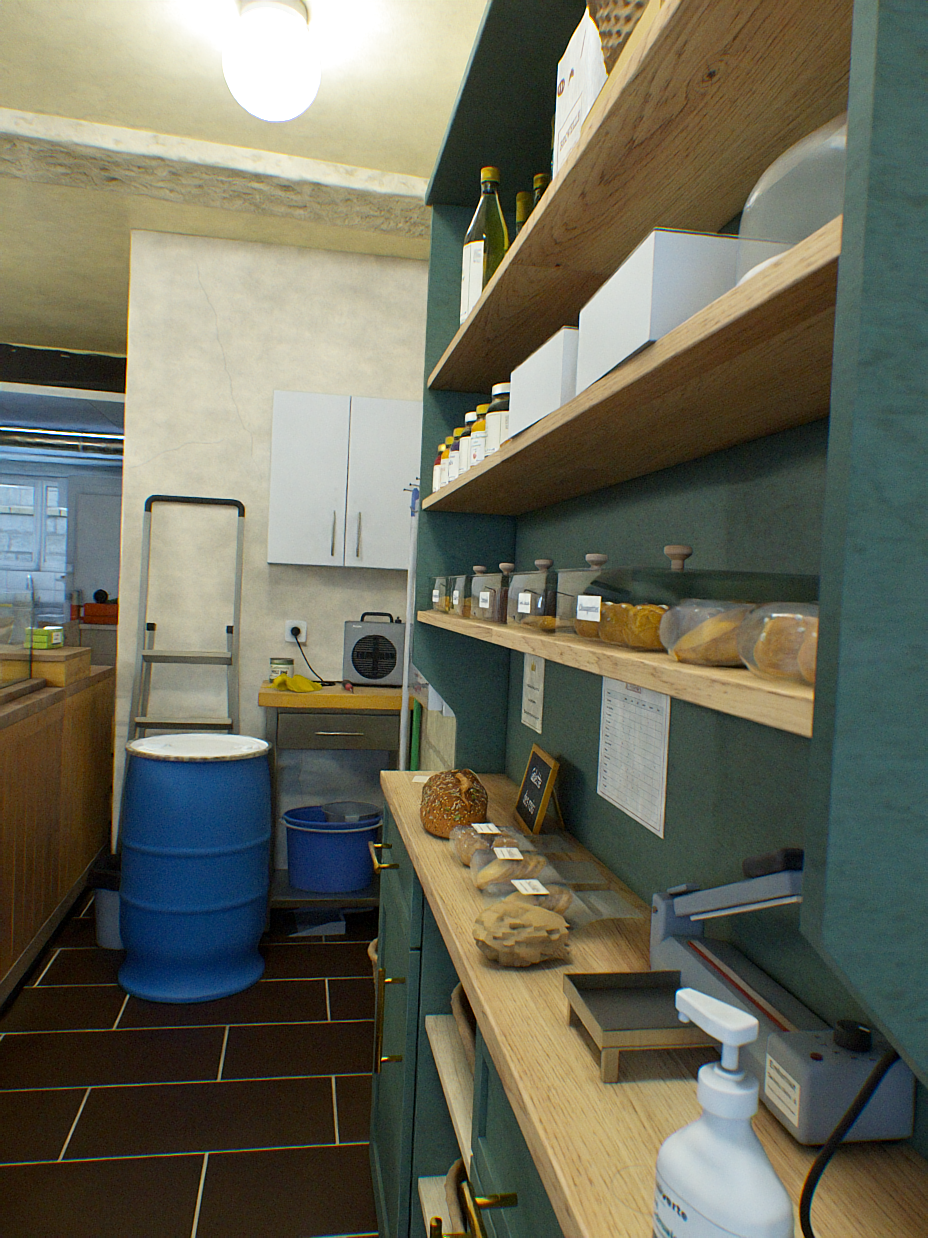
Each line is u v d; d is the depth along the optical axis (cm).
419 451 348.4
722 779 97.2
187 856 276.2
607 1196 59.0
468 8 209.3
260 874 293.5
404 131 266.8
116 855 333.8
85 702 342.6
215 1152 207.0
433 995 144.1
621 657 70.5
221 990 283.2
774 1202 46.2
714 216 99.1
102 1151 205.3
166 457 356.0
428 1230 133.4
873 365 41.0
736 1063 48.6
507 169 172.6
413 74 237.1
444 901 113.8
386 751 375.8
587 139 84.5
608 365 75.7
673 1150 49.9
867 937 42.2
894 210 40.8
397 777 187.5
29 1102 223.0
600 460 111.2
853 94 41.9
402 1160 145.7
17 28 225.0
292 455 340.3
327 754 371.8
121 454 665.0
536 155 166.6
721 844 96.8
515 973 93.1
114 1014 269.8
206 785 278.0
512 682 193.0
